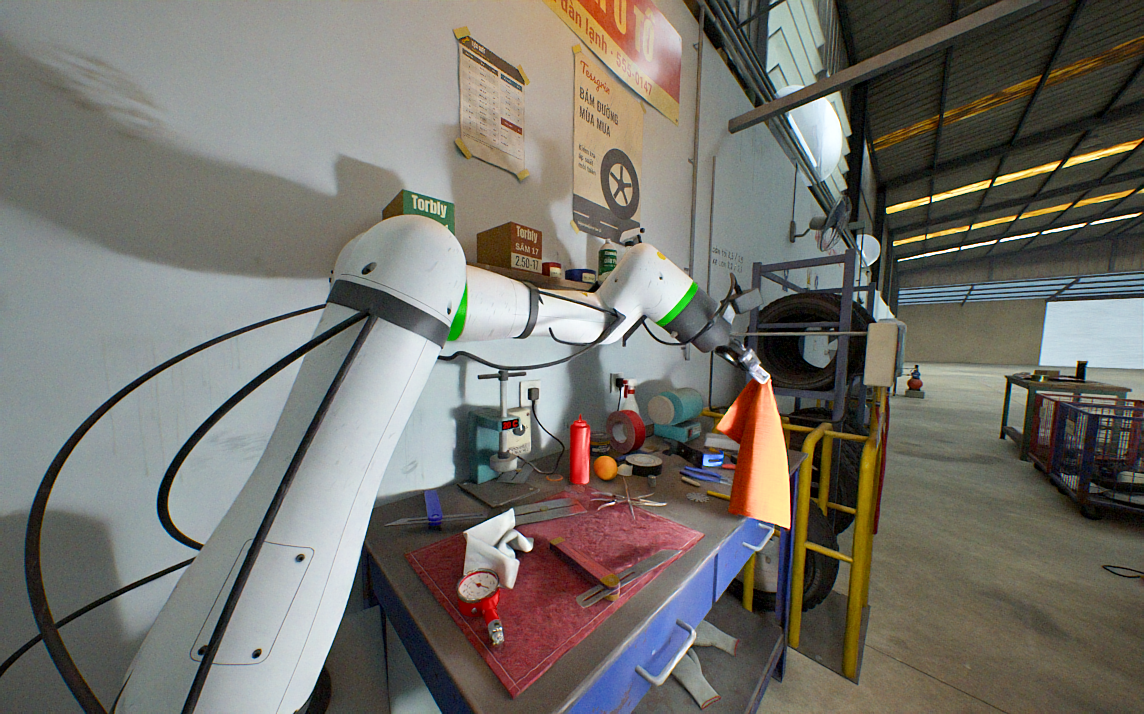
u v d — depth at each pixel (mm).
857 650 1265
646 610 499
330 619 285
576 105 1176
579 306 640
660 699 1026
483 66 927
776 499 633
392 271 288
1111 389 3313
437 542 653
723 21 1789
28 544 248
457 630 461
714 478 958
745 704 1014
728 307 644
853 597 1253
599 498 843
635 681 491
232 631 238
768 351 2136
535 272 887
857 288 2627
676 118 1642
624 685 470
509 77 985
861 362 1761
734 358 650
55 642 229
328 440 272
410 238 293
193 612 238
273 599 250
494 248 868
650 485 924
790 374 2057
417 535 683
